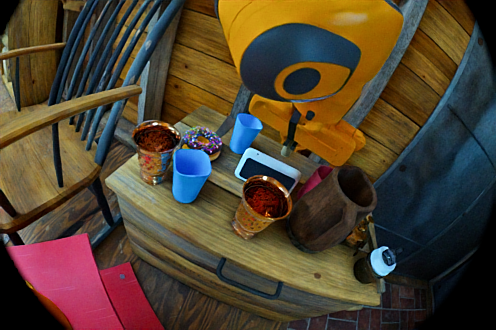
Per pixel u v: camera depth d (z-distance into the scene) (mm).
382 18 122
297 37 126
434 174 529
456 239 592
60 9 879
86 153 487
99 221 679
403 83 591
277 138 892
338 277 335
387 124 687
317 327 582
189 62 846
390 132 696
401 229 691
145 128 354
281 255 351
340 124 280
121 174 366
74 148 474
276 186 351
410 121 641
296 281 311
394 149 720
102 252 587
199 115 635
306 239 334
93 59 510
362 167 814
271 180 353
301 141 345
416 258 747
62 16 936
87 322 152
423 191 575
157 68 809
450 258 660
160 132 376
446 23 399
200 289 569
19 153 326
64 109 267
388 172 595
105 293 212
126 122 1150
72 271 208
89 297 191
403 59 552
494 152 357
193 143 449
